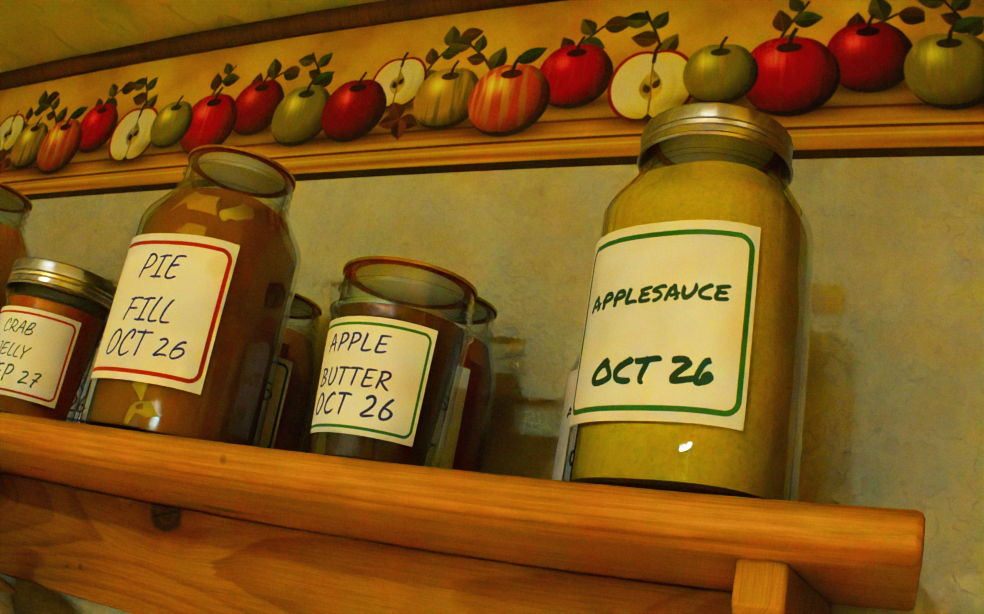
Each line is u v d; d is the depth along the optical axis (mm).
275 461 390
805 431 541
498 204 687
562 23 725
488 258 674
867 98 599
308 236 751
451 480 354
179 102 882
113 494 702
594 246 643
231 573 642
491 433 623
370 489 367
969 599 471
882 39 610
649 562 399
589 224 651
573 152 677
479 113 725
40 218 911
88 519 715
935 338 528
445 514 358
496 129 713
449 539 461
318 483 377
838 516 294
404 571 591
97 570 693
